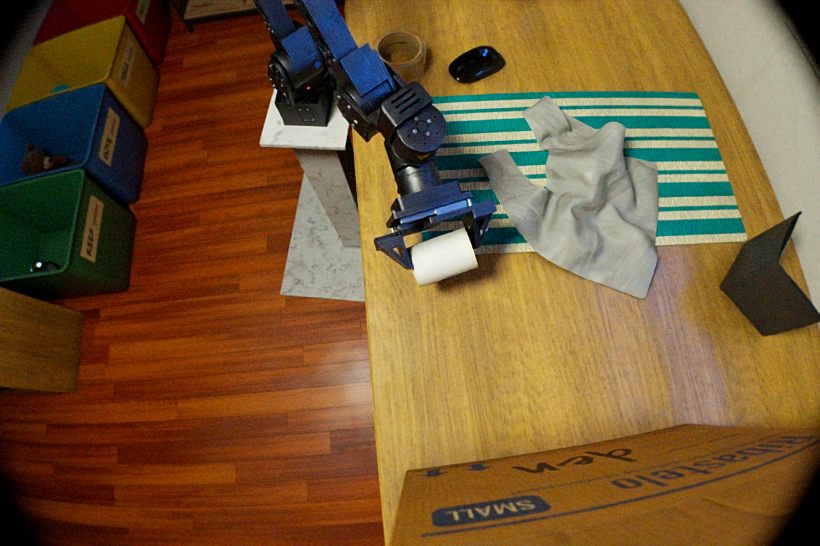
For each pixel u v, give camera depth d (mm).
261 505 1187
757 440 341
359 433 1242
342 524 1163
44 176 1210
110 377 1326
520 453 534
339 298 1365
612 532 216
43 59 1507
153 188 1550
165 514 1184
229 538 1158
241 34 1786
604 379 558
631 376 557
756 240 571
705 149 662
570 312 589
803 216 590
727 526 181
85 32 1451
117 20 1440
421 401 561
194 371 1322
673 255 608
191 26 1795
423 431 549
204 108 1660
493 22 770
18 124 1389
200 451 1242
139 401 1298
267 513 1179
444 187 490
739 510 196
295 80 636
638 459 384
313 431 1250
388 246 496
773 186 649
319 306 1372
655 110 690
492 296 602
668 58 730
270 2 553
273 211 1491
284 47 599
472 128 691
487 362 573
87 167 1240
